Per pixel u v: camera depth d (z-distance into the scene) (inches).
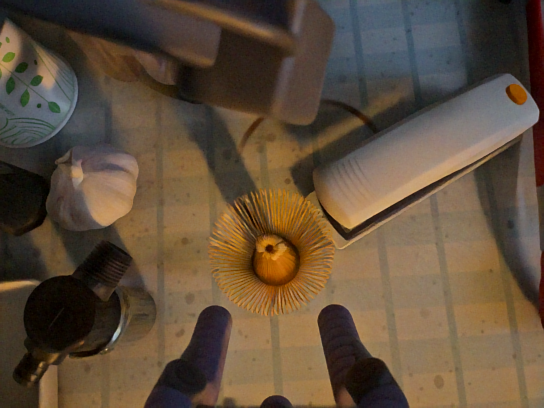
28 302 9.10
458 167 11.12
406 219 12.62
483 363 11.69
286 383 11.95
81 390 12.30
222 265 12.73
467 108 10.67
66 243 13.21
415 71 13.53
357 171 9.92
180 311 12.55
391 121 13.26
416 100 13.34
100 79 14.26
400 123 10.50
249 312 12.40
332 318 7.19
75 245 13.18
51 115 13.44
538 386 11.46
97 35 3.31
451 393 11.59
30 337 8.94
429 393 11.64
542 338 11.70
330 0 14.25
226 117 13.68
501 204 12.51
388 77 13.55
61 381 12.39
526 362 11.61
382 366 5.61
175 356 12.30
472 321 11.93
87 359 12.46
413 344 11.92
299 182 13.08
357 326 12.11
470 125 10.50
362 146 10.20
